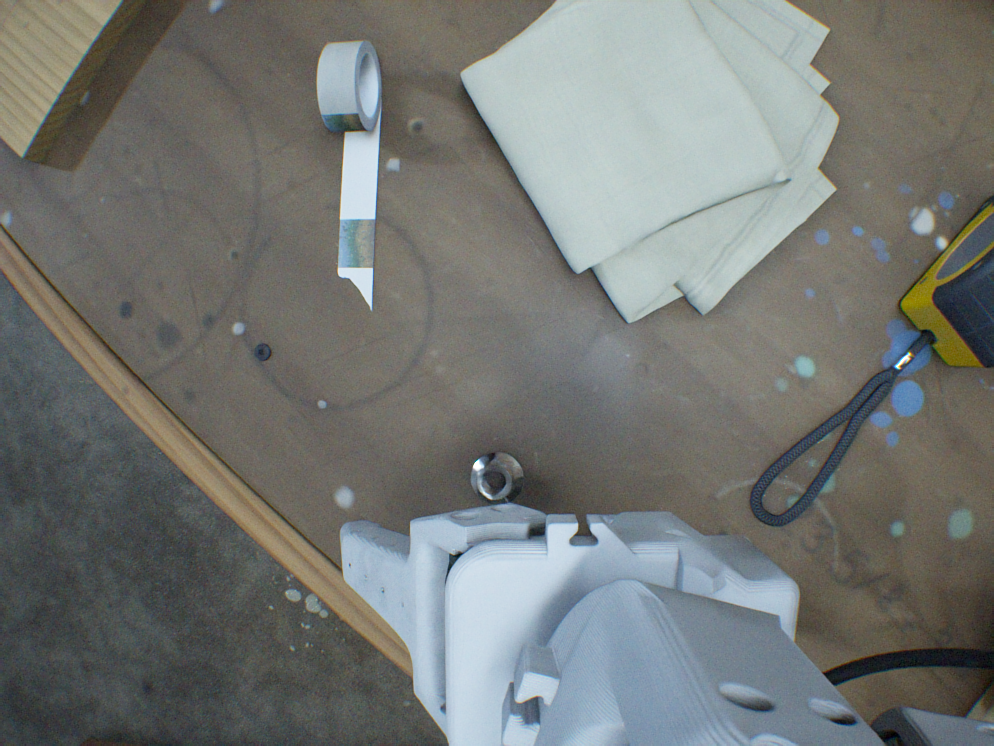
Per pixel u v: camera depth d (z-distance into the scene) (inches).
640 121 10.40
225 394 12.07
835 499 10.96
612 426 11.34
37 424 52.60
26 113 11.74
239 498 12.14
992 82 10.28
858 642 10.99
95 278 12.31
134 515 51.75
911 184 10.60
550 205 10.65
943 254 10.39
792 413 11.00
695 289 10.82
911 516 10.82
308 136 11.71
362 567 6.96
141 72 12.06
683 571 4.79
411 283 11.61
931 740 2.43
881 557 10.90
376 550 6.75
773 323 10.98
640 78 10.34
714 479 11.18
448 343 11.58
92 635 52.88
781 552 11.10
